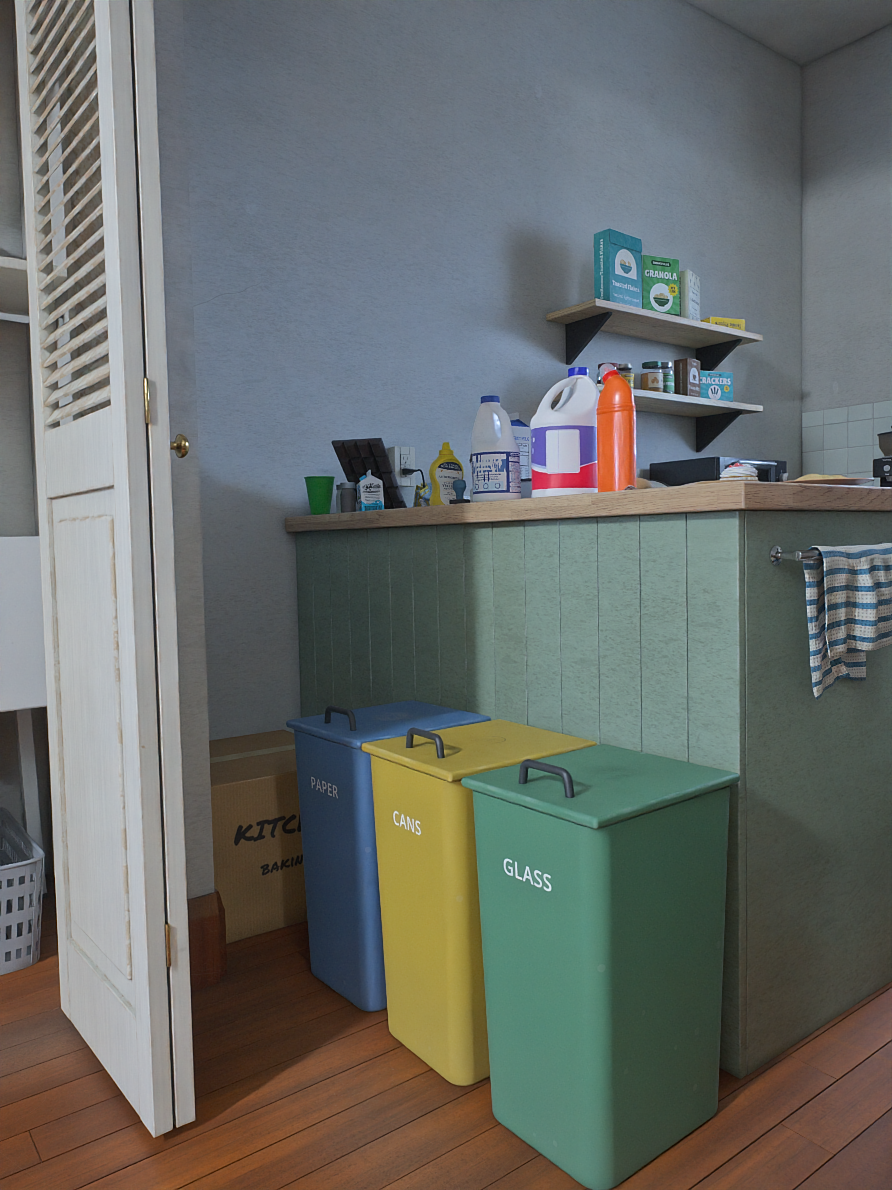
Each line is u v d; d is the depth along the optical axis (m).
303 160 2.403
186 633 1.627
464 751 1.396
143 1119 1.239
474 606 1.797
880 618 1.428
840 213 3.747
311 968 1.687
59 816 1.502
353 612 2.185
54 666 1.484
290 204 2.383
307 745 1.628
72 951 1.484
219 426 2.279
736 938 1.327
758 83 3.663
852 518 1.487
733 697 1.311
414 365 2.646
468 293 2.763
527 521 1.656
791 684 1.387
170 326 1.593
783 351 3.829
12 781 2.186
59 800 1.497
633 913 1.106
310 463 2.442
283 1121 1.260
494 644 1.754
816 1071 1.351
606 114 3.118
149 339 1.175
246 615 2.339
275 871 1.885
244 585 2.333
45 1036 1.495
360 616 2.159
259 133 2.323
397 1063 1.395
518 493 1.902
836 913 1.491
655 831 1.125
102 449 1.237
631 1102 1.125
